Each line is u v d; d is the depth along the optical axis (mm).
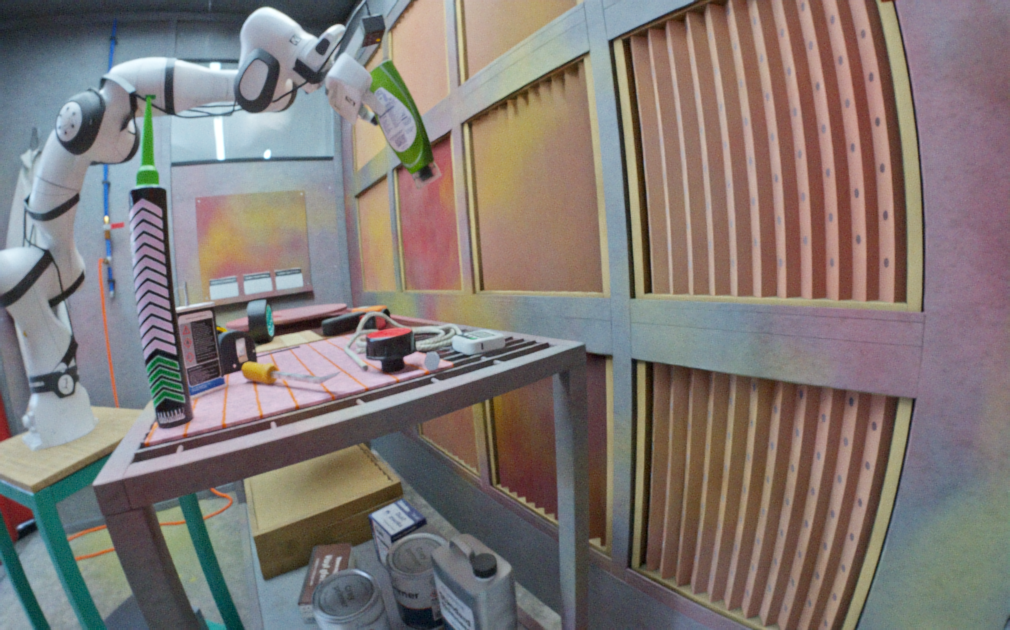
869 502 420
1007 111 217
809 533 496
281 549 940
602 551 884
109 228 1293
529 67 858
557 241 905
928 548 328
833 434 473
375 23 643
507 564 662
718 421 638
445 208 1291
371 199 1838
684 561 710
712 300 612
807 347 482
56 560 362
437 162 1272
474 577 633
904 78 318
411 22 1330
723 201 594
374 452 2258
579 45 734
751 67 504
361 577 756
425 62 1291
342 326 877
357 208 1987
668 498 727
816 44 407
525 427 1093
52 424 493
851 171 421
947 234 306
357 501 1101
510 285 1080
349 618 640
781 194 499
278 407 376
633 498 800
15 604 677
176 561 1181
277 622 765
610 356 807
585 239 840
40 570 877
